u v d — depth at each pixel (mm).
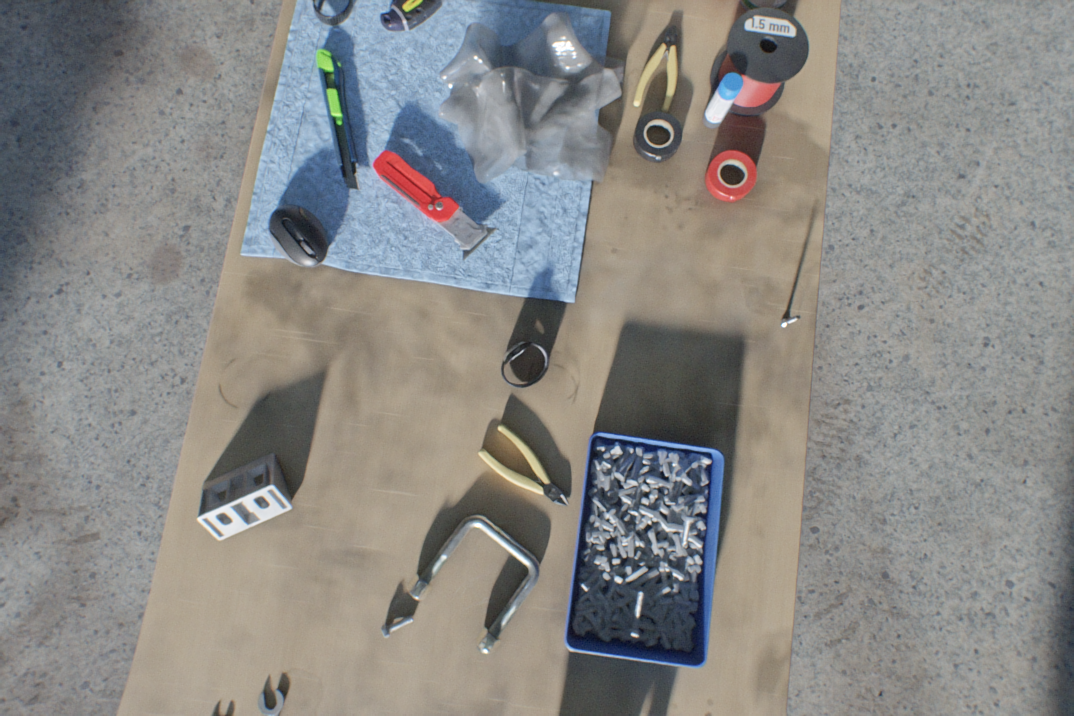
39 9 1829
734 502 809
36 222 1739
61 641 1587
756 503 810
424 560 790
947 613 1642
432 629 779
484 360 828
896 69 1863
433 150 864
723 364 835
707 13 909
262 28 1838
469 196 856
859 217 1794
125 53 1817
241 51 1826
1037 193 1816
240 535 790
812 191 873
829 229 1786
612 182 869
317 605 780
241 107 1801
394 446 810
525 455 801
